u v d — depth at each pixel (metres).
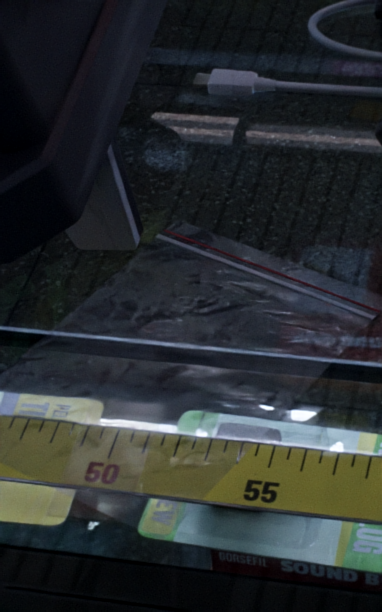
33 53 0.433
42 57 0.438
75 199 0.451
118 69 0.472
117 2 0.471
